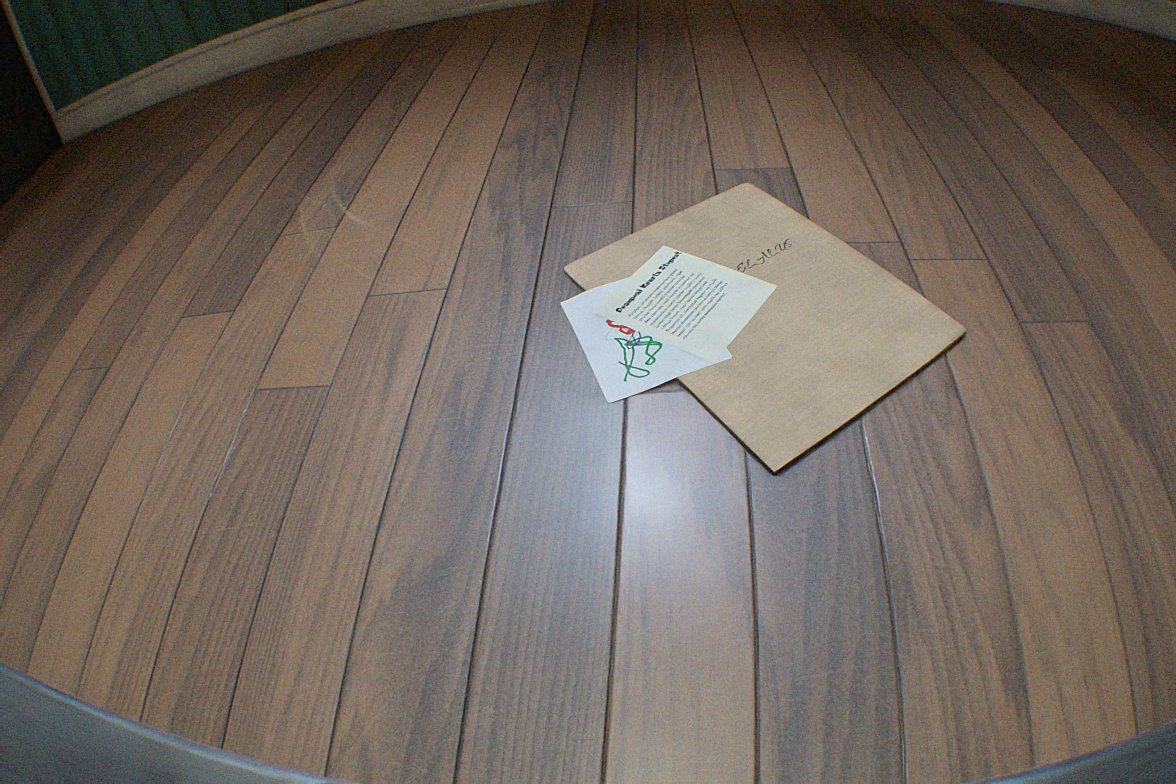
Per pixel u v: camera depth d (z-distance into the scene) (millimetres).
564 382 532
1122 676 291
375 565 447
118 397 619
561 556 433
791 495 435
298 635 416
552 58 994
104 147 1282
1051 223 576
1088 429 416
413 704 375
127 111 1417
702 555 417
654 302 569
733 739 335
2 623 437
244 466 525
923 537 395
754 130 751
